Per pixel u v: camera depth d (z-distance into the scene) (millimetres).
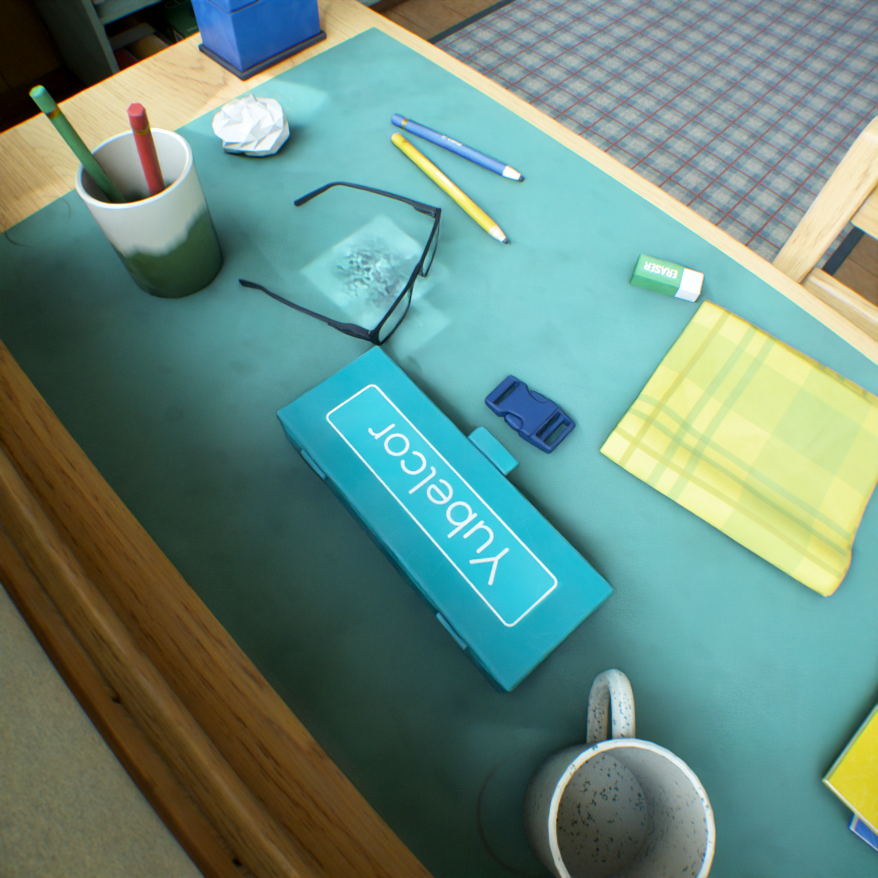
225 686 368
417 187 554
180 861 244
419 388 423
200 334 478
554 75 1824
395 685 370
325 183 553
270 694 367
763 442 443
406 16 1956
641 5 2034
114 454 432
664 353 482
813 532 407
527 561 370
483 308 496
